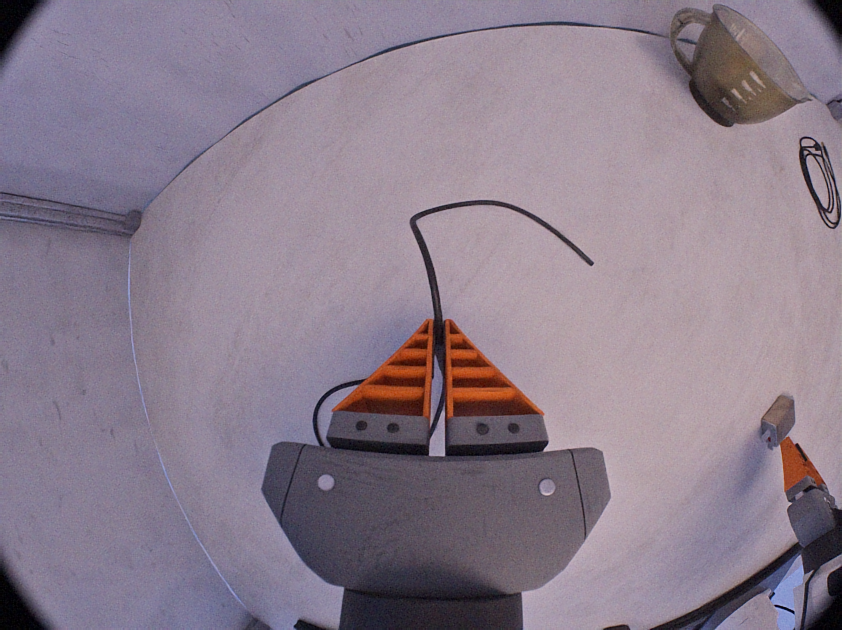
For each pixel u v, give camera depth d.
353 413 0.102
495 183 0.234
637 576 0.193
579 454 0.079
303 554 0.055
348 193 0.266
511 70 0.223
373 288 0.262
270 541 0.323
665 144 0.189
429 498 0.071
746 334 0.171
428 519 0.066
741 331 0.173
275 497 0.068
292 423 0.291
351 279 0.267
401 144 0.253
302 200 0.280
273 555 0.326
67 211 0.214
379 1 0.175
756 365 0.165
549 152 0.221
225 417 0.322
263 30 0.169
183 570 0.314
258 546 0.334
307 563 0.053
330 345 0.274
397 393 0.115
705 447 0.183
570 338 0.223
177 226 0.348
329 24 0.191
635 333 0.208
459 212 0.242
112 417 0.319
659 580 0.182
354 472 0.078
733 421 0.173
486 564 0.054
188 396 0.347
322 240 0.274
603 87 0.200
